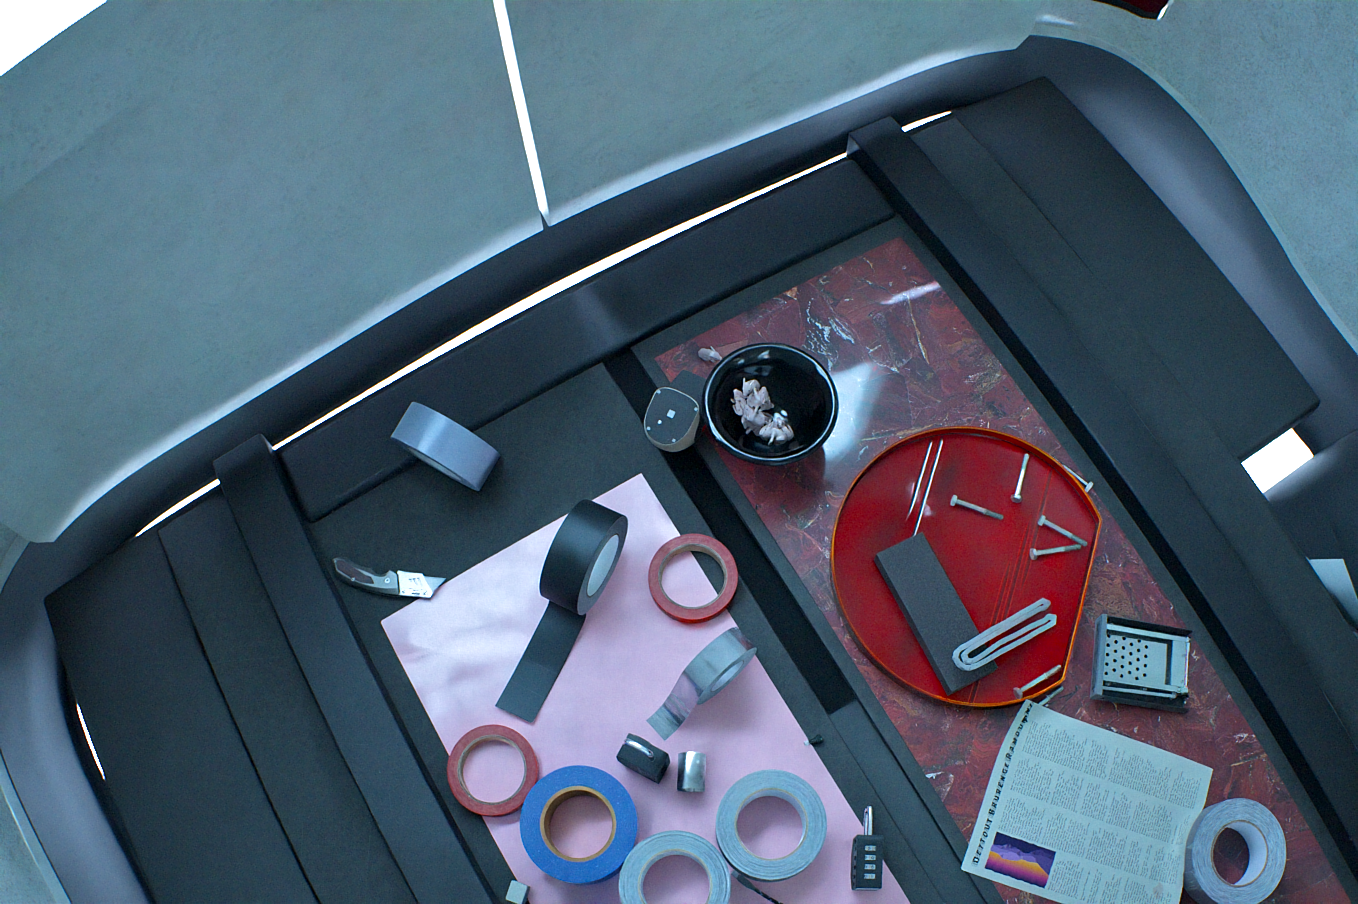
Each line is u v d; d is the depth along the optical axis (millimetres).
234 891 1271
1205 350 1468
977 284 1442
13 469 1167
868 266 1496
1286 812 1266
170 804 1303
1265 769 1283
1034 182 1553
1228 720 1303
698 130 1393
